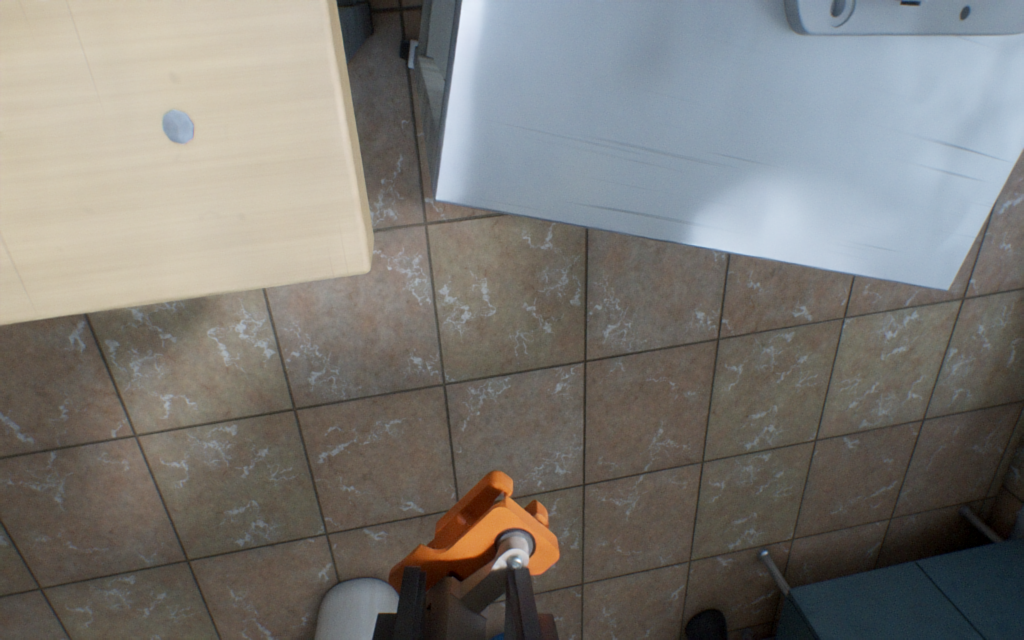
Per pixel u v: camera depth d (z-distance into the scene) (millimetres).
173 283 201
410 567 173
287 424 1212
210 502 1263
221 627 1426
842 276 1293
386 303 1134
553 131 296
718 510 1553
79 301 198
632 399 1341
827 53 303
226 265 201
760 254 348
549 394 1294
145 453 1184
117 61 170
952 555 1530
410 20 931
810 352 1372
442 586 185
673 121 304
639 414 1364
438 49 754
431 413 1262
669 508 1518
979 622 1374
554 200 311
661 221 328
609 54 284
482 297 1164
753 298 1278
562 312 1210
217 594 1378
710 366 1339
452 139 289
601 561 1560
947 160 342
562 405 1314
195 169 186
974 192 355
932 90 322
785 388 1407
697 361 1326
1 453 1130
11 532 1209
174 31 169
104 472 1187
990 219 1296
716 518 1566
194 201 190
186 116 179
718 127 310
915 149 336
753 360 1353
